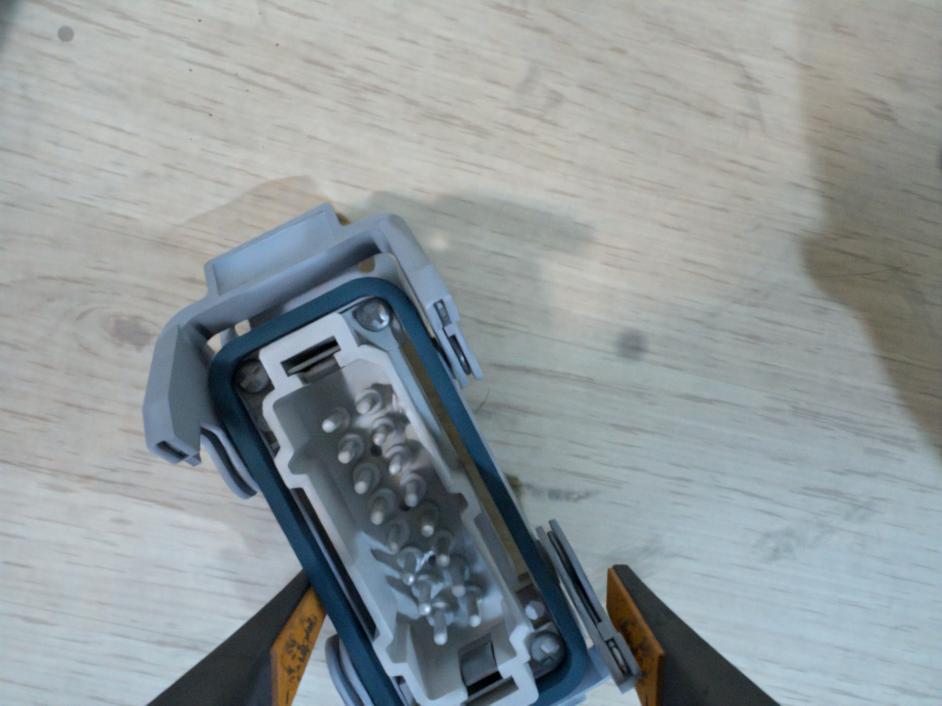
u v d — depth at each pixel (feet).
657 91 0.541
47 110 0.512
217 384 0.397
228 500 0.528
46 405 0.518
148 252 0.519
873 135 0.554
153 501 0.525
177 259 0.521
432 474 0.450
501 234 0.536
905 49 0.553
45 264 0.515
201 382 0.410
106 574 0.524
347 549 0.394
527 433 0.542
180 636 0.529
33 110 0.511
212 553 0.529
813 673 0.563
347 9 0.524
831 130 0.551
